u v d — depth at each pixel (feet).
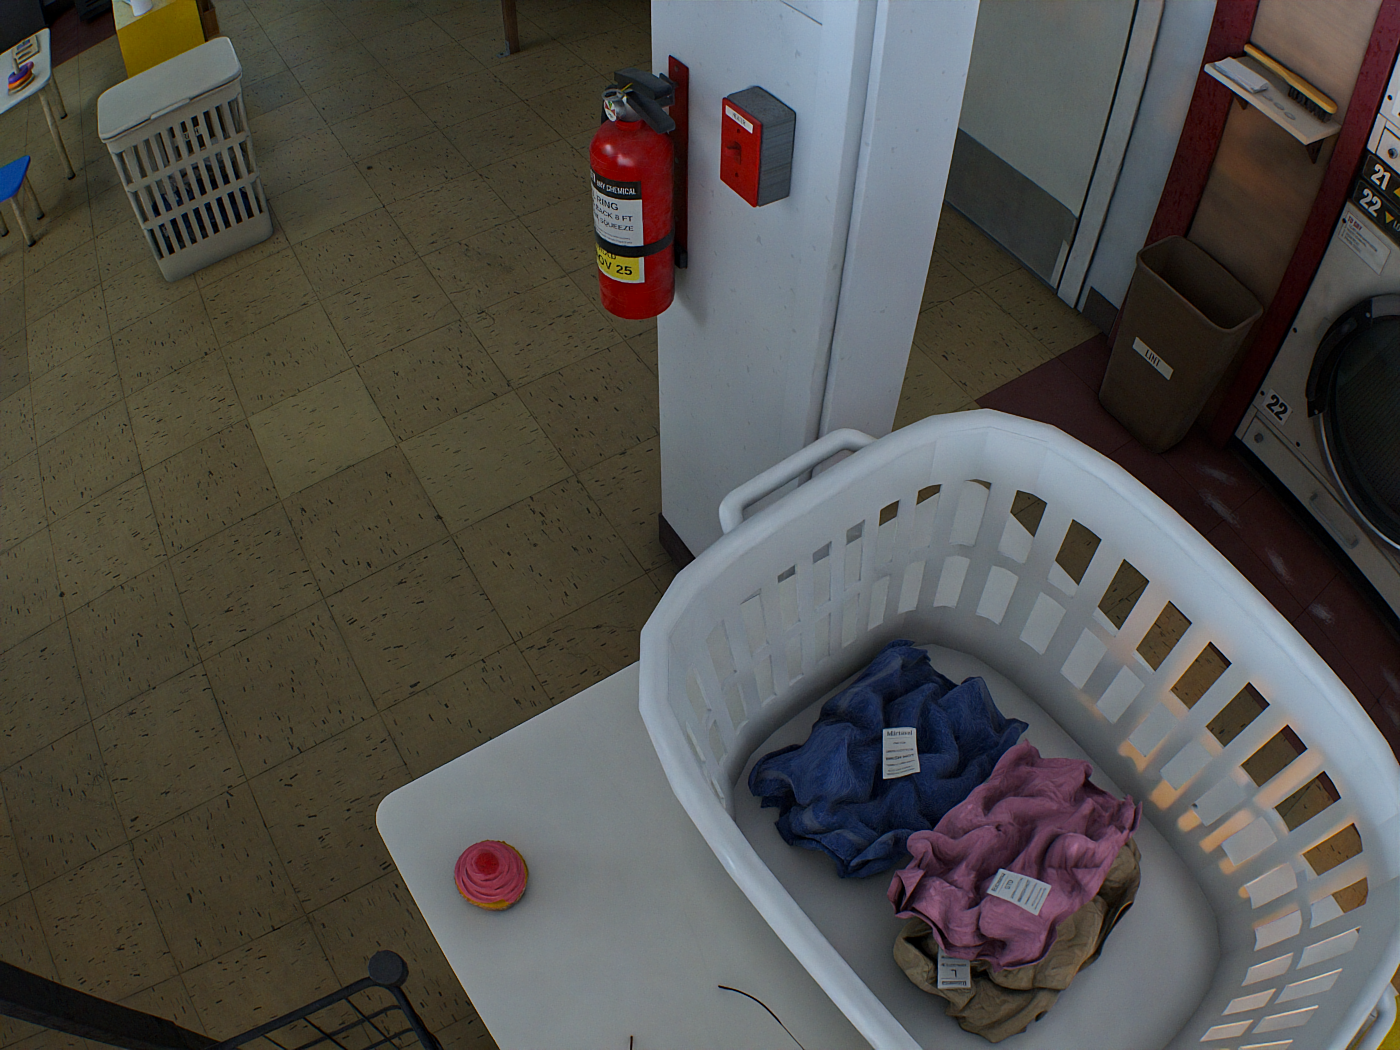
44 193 10.055
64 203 9.840
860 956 2.696
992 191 8.636
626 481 7.287
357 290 8.549
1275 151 5.690
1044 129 7.676
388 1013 5.082
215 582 6.763
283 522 7.073
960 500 3.662
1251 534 7.025
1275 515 7.133
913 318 4.064
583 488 7.250
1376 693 6.161
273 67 11.318
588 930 2.761
